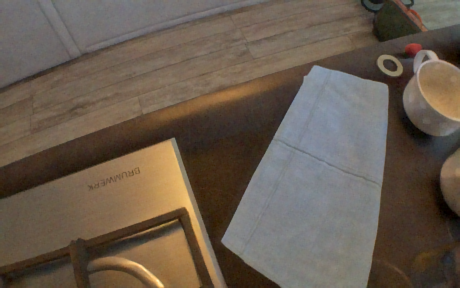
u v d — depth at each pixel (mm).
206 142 375
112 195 336
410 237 319
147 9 1586
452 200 303
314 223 325
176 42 1687
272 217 331
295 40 1695
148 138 378
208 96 406
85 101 1508
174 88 1539
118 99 1511
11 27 1273
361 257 298
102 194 336
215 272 300
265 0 1835
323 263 305
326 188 344
